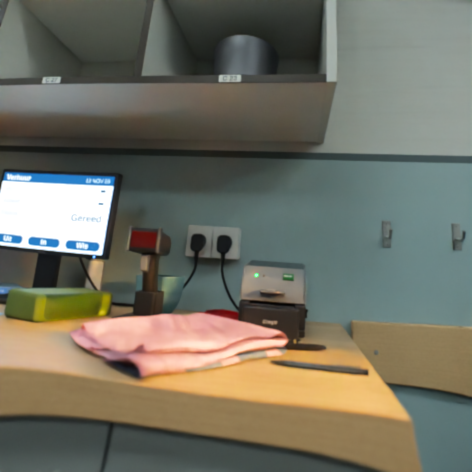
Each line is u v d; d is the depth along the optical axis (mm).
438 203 982
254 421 358
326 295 951
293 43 1068
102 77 796
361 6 1204
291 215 1027
